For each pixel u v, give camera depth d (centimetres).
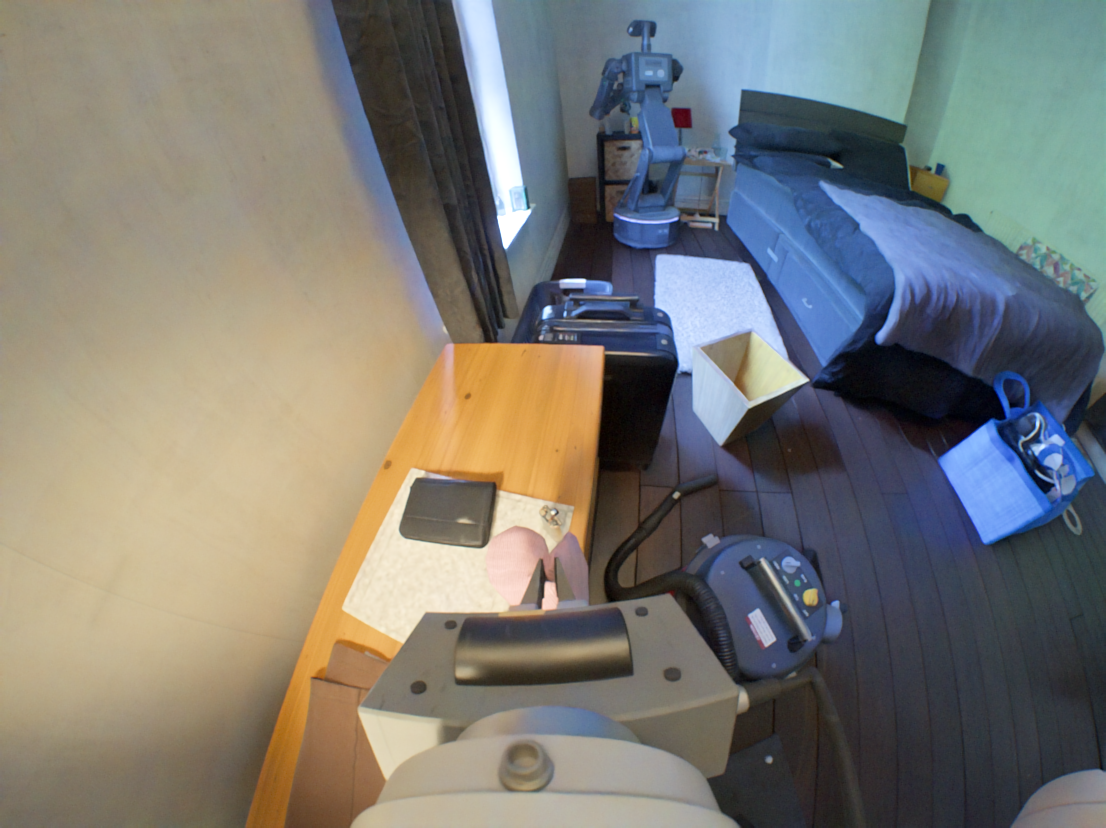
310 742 23.3
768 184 147.3
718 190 242.7
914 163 147.4
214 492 27.6
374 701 8.0
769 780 39.4
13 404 8.1
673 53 166.0
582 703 7.9
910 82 92.4
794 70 128.0
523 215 133.4
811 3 88.5
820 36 102.6
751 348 101.9
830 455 93.6
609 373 72.6
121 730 10.3
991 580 44.5
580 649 9.5
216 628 24.9
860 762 33.9
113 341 16.4
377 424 58.5
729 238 220.0
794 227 127.3
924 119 117.2
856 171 134.2
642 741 7.0
